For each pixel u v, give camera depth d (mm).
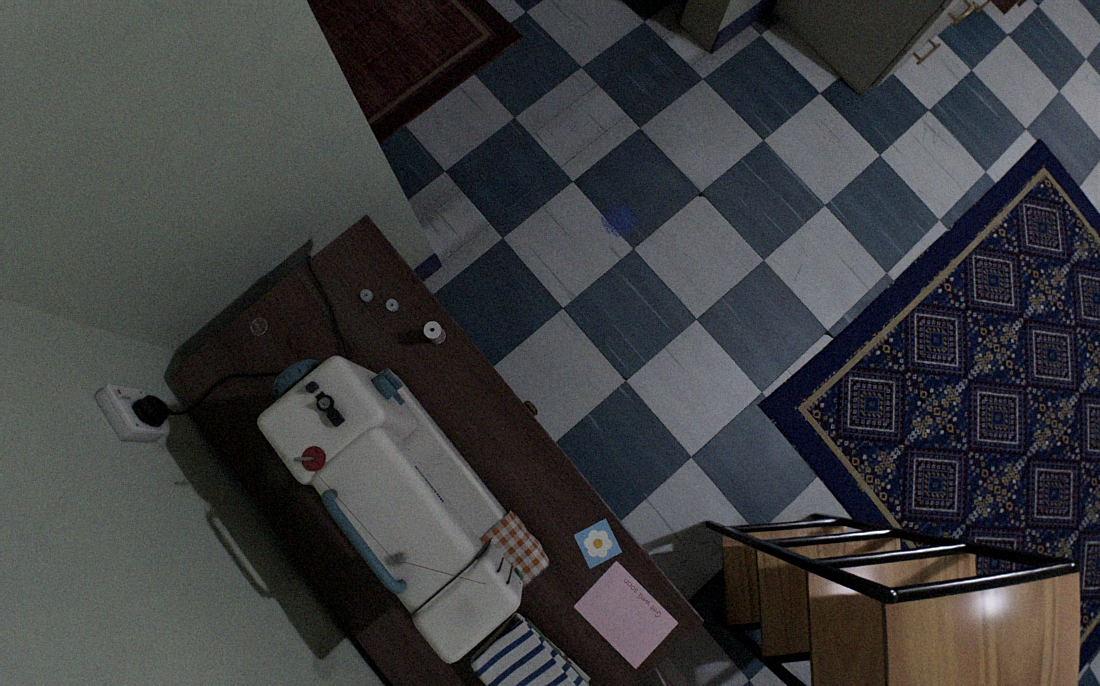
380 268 1065
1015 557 911
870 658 1010
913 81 1968
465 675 947
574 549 983
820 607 1026
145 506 740
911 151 1919
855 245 1858
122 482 730
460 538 709
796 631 1262
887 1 1611
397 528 706
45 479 600
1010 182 1901
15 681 396
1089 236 1874
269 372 1025
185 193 859
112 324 963
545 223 1862
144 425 820
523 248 1847
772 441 1749
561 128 1919
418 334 1044
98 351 896
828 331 1809
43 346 761
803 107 1942
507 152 1903
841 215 1875
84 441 713
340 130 1006
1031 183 1902
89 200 732
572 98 1938
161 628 609
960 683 761
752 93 1948
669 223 1865
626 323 1808
